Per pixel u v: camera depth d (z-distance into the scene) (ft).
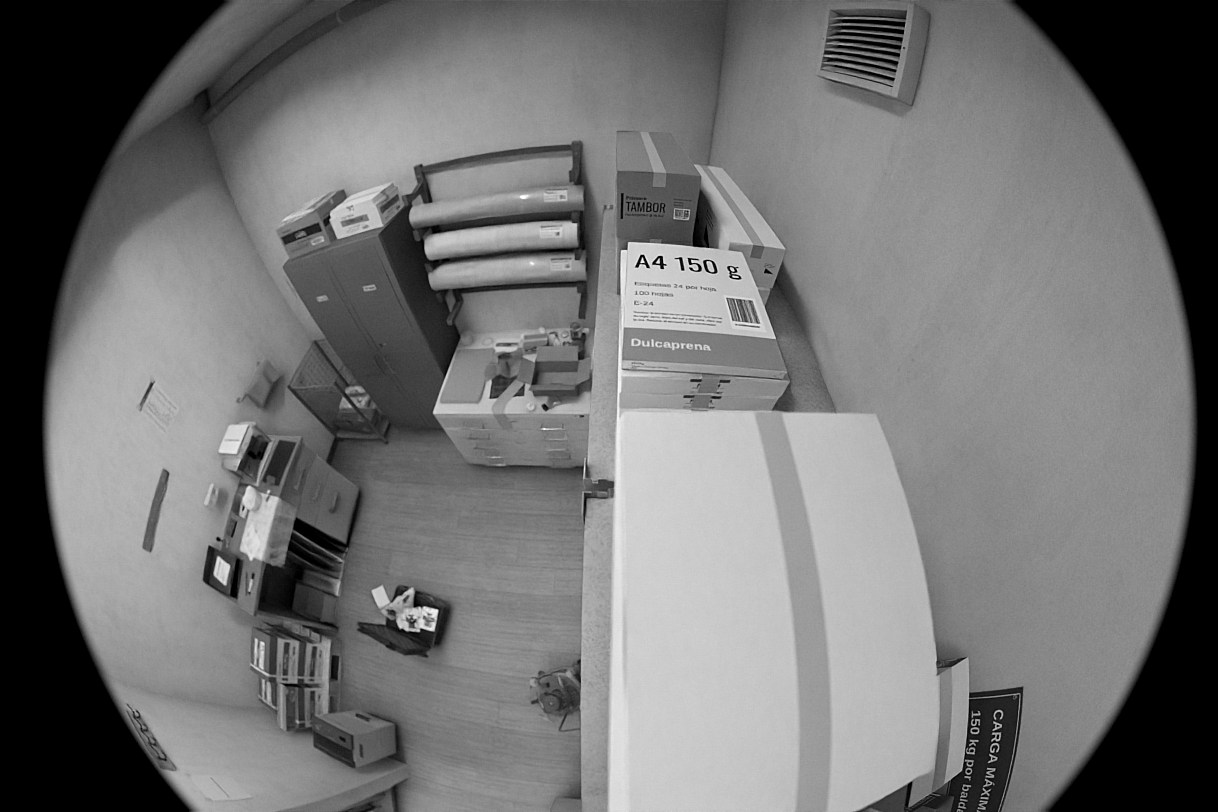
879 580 0.598
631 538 0.670
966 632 0.798
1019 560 0.630
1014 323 0.697
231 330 4.384
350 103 2.927
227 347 4.333
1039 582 0.502
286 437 5.478
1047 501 0.546
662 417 0.827
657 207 1.999
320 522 6.037
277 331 5.954
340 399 8.889
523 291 6.883
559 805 4.001
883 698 0.447
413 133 3.788
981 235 0.760
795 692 0.488
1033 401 0.640
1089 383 0.365
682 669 0.530
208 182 2.329
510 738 5.089
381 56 2.409
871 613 0.560
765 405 1.566
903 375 1.425
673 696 0.502
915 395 1.340
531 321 7.592
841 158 1.584
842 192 1.687
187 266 2.637
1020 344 0.682
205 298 3.402
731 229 2.032
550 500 8.132
